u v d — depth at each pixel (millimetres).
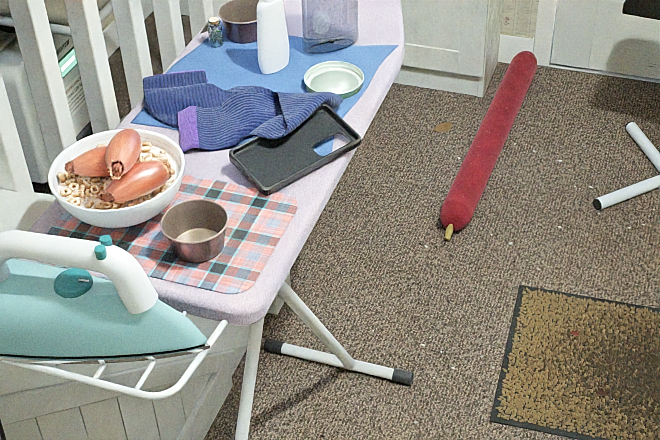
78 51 1454
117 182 1214
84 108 2641
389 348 2277
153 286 1203
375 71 1535
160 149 1328
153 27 3384
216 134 1415
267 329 2334
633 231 2543
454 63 2945
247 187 1334
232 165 1374
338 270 2473
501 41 3103
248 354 1778
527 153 2798
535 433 2089
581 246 2508
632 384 2167
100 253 1068
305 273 2469
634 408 2120
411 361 2246
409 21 2918
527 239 2534
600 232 2544
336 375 2224
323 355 2236
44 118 1397
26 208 1356
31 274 1140
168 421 1938
